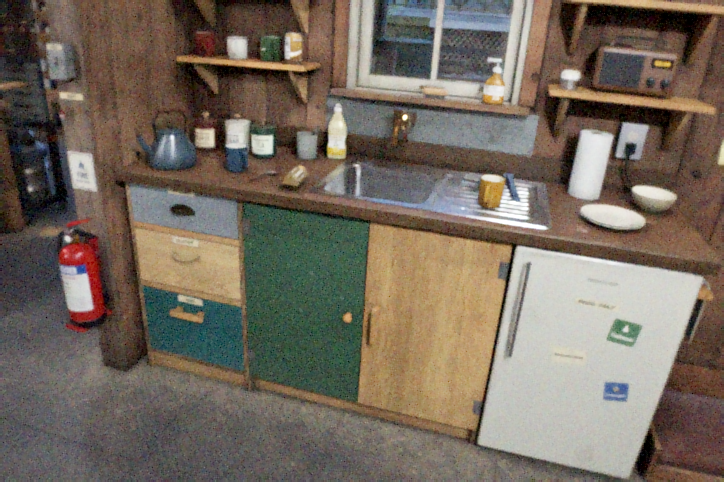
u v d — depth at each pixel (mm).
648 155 1922
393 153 2184
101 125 1854
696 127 1841
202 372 2224
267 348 2039
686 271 1448
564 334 1640
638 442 1708
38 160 3564
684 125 1733
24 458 1761
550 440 1803
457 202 1759
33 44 5562
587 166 1827
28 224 3586
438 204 1738
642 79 1711
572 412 1737
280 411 2066
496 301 1689
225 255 1931
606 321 1585
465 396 1861
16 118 6096
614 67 1726
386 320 1835
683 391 2192
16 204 3397
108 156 1915
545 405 1756
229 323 2050
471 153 2092
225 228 1886
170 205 1918
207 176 1865
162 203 1925
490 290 1681
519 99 1966
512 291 1636
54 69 1699
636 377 1625
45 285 2843
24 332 2433
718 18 1698
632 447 1722
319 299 1882
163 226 1965
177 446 1866
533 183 2005
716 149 1848
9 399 2018
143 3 1950
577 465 1810
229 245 1910
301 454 1870
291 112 2261
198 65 2138
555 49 1880
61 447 1820
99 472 1734
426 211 1658
